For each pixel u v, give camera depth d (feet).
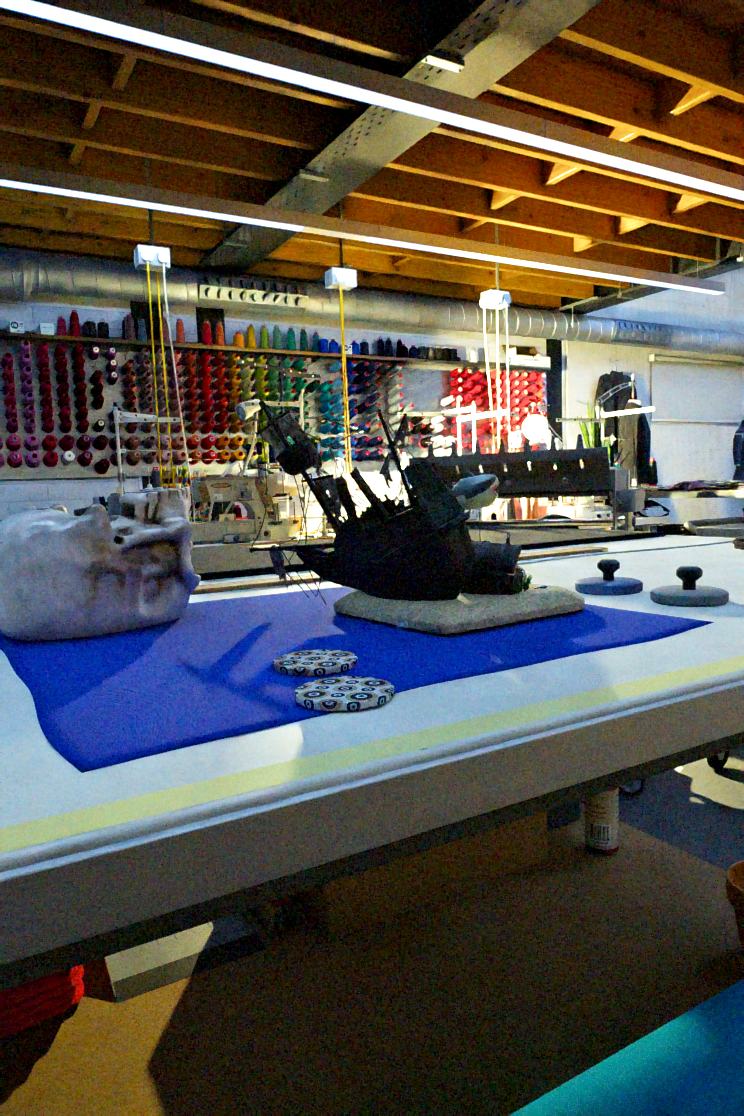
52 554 2.009
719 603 2.246
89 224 13.744
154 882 0.892
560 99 9.668
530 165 12.599
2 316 14.805
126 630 2.173
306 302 16.773
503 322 19.642
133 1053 3.336
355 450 18.466
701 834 6.810
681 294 24.620
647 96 10.451
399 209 14.194
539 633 1.929
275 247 14.564
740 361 26.417
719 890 4.472
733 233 15.381
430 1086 3.093
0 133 10.794
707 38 9.191
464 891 4.563
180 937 4.174
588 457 7.239
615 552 3.936
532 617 2.088
